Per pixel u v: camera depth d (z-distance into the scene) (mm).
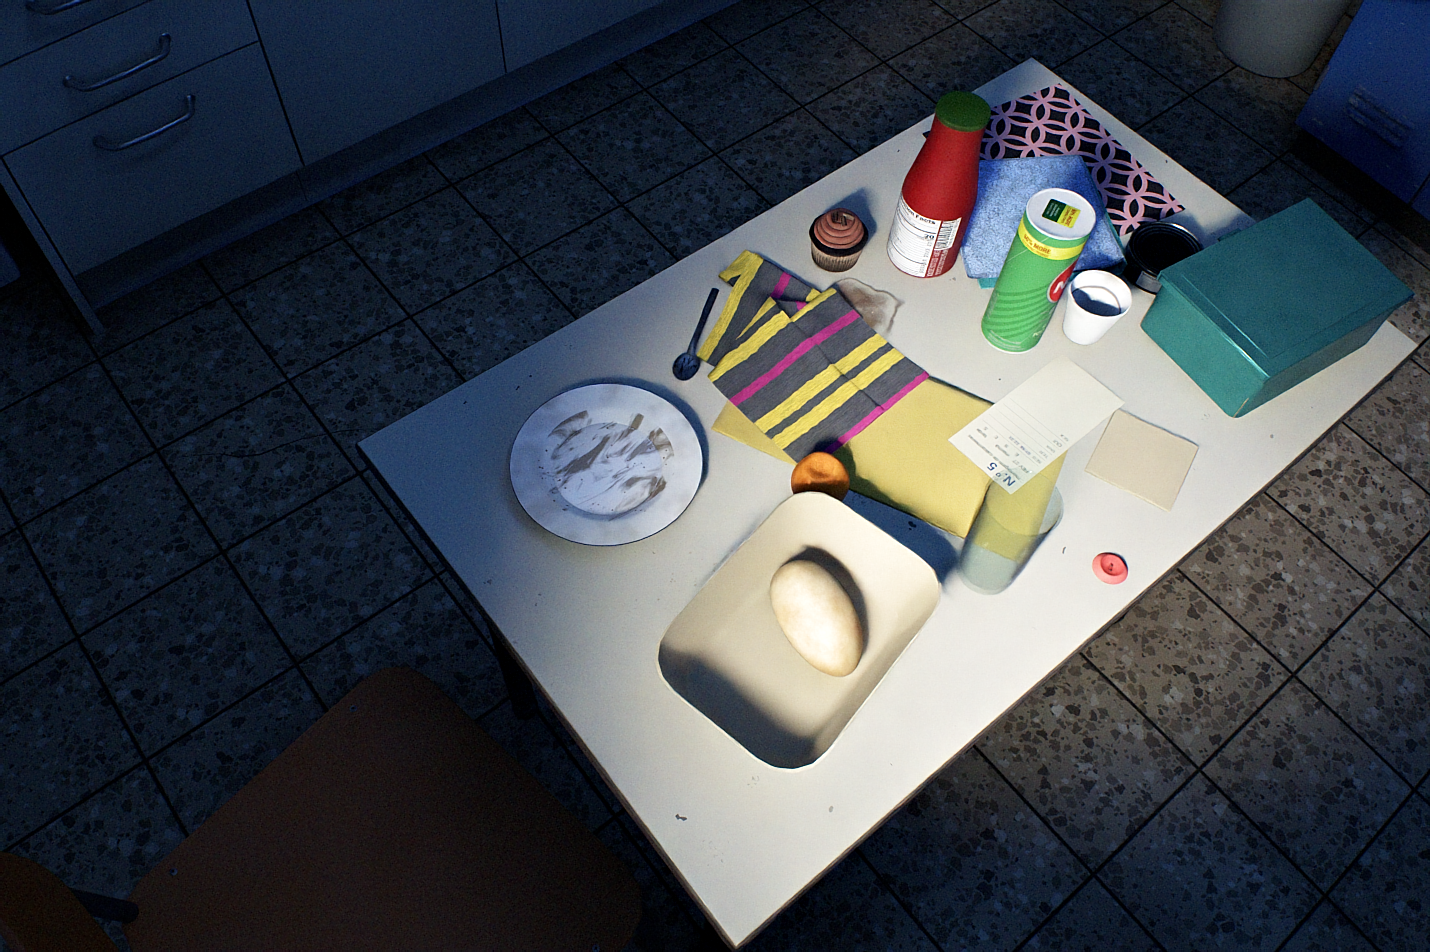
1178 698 1800
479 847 1196
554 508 1068
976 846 1663
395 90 2136
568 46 2434
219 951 1129
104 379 2032
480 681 1762
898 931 1595
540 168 2363
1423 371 2180
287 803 1211
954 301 1249
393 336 2113
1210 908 1629
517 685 1611
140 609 1801
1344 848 1681
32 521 1874
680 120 2460
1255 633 1866
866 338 1213
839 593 1002
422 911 1160
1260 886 1648
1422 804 1721
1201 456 1153
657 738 971
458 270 2206
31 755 1668
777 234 1291
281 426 1996
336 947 1137
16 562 1833
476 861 1188
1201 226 1326
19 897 885
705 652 1008
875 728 984
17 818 1617
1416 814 1712
